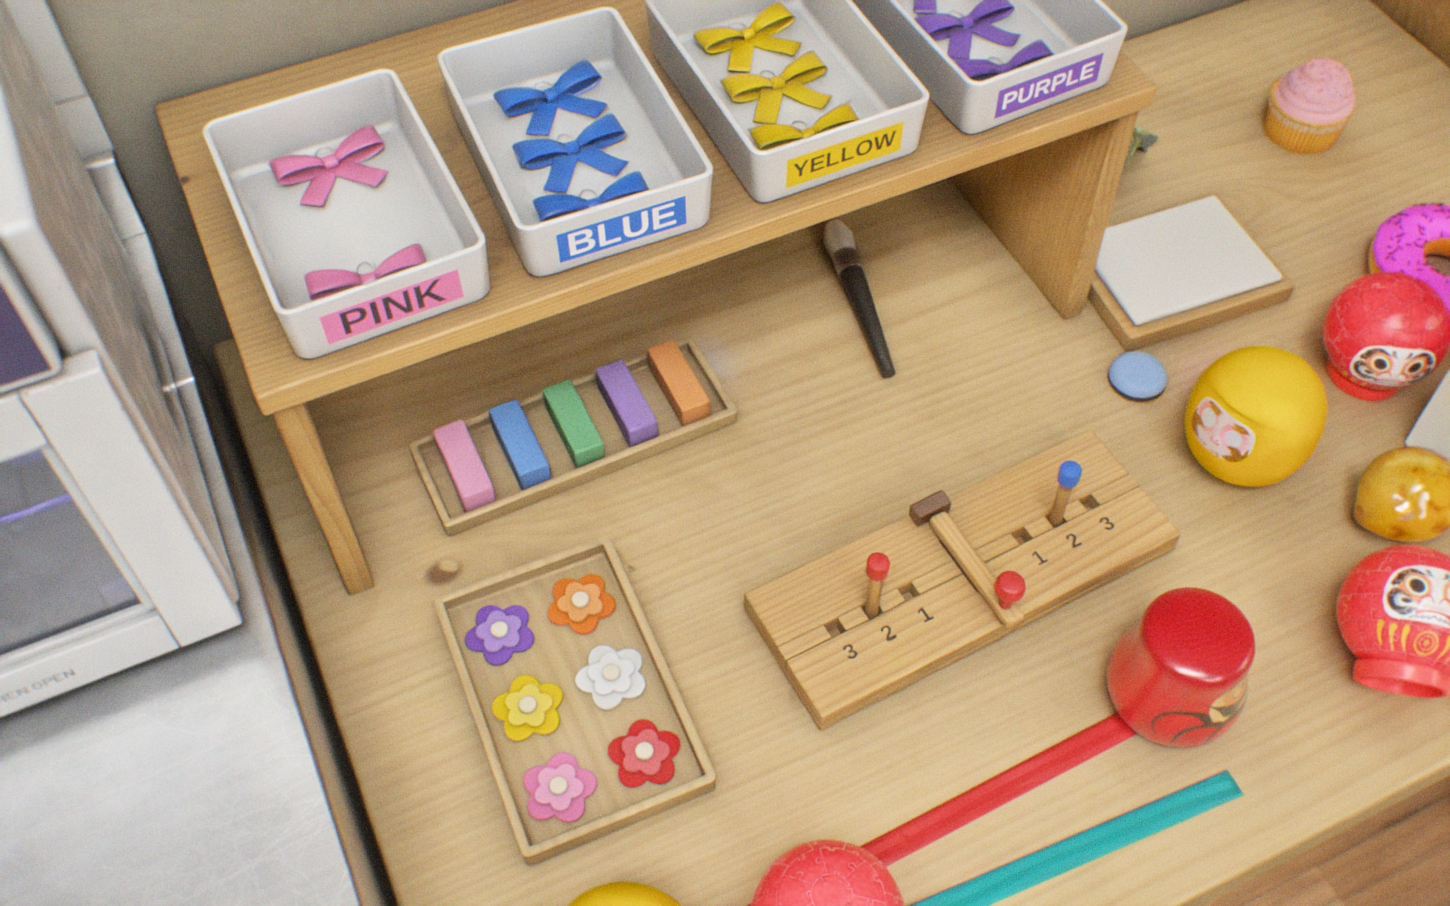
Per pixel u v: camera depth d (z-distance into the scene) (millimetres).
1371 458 920
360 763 797
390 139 804
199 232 767
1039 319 992
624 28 805
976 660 834
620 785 784
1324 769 793
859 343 980
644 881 757
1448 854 1561
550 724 803
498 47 805
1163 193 1066
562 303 746
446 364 970
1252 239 1015
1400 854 1561
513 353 976
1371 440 928
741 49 847
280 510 899
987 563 849
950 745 802
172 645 680
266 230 761
